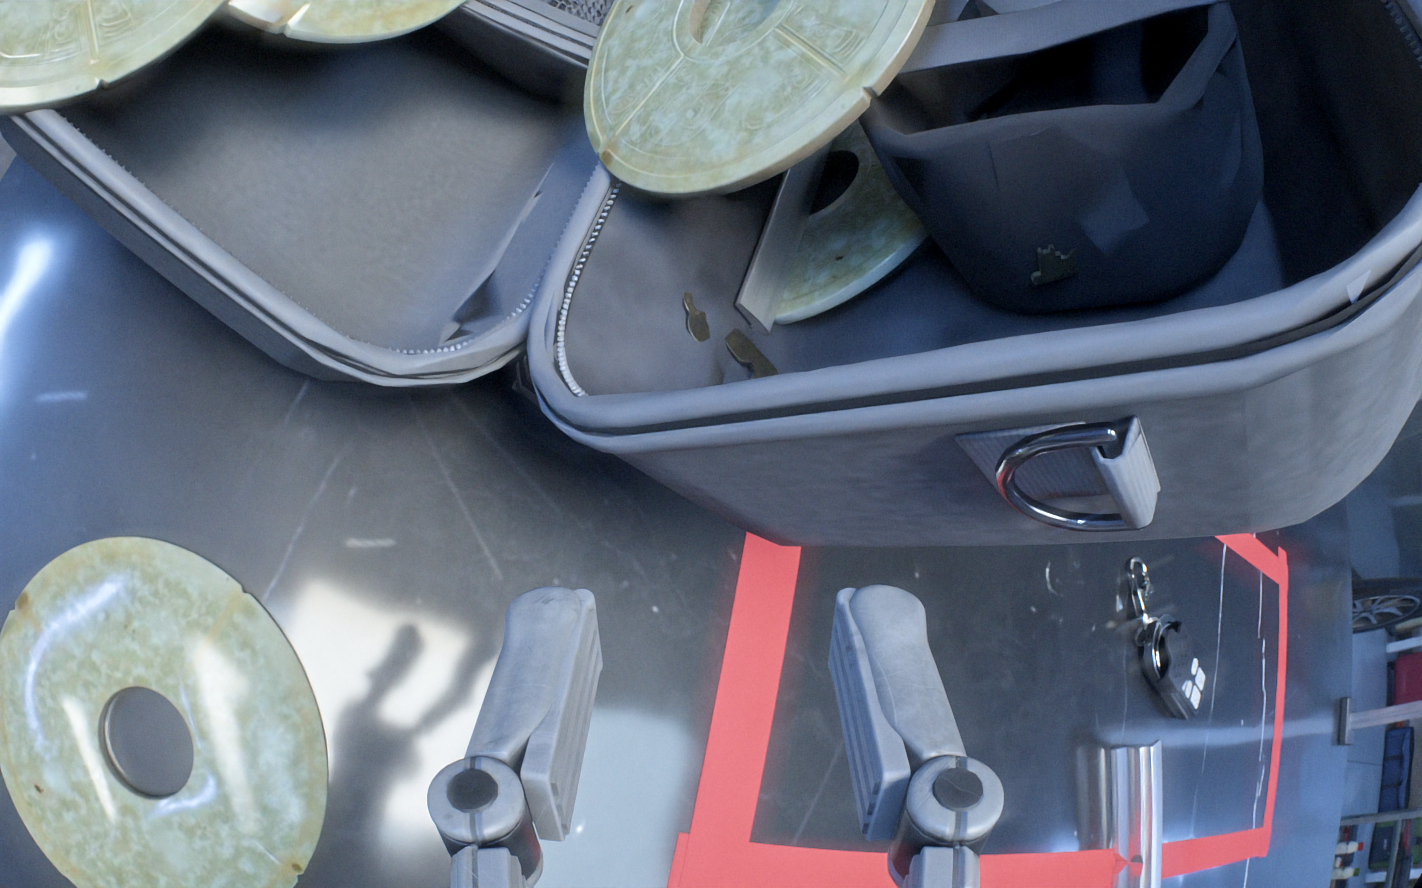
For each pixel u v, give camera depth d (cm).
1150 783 34.3
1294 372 7.2
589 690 10.7
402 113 26.2
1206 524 11.6
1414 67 7.2
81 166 12.0
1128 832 34.8
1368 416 8.2
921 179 17.4
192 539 20.1
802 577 30.5
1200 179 13.8
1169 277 15.9
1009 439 10.6
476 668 23.6
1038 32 16.0
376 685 21.8
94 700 16.4
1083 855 34.1
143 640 17.9
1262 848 45.3
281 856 18.0
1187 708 39.8
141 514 19.4
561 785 8.6
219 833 17.2
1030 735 34.2
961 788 7.6
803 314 25.0
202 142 20.3
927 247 24.6
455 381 19.3
